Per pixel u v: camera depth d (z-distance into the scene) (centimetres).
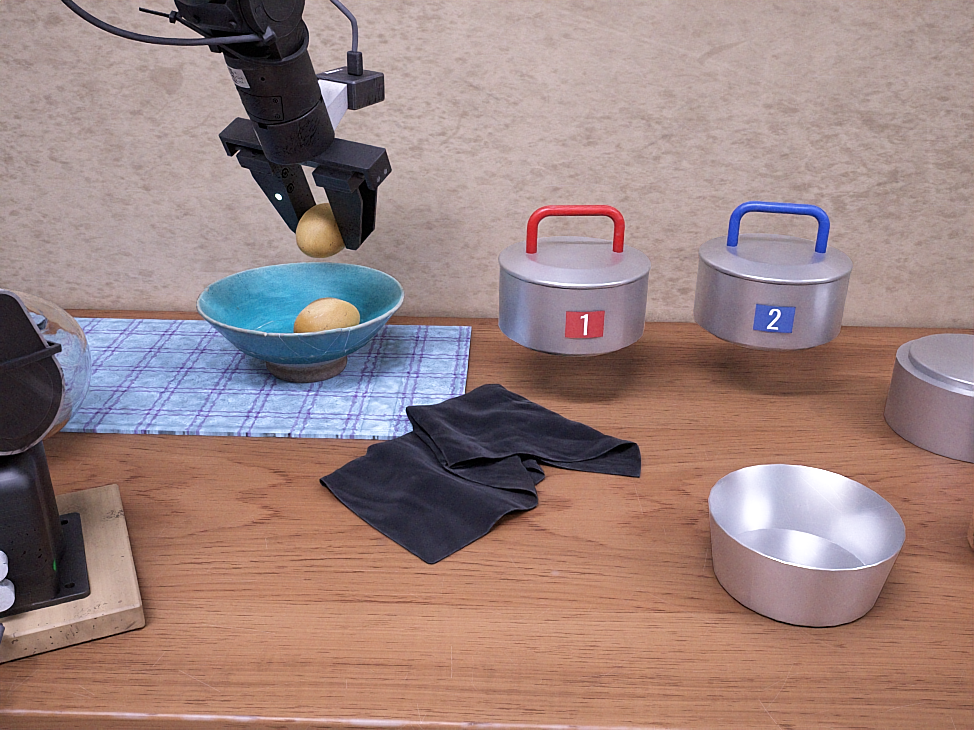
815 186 94.3
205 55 90.5
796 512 65.2
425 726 49.8
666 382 86.9
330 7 88.5
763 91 90.7
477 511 66.1
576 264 76.8
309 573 60.9
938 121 91.4
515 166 94.2
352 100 76.8
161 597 58.6
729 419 80.6
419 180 95.0
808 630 56.7
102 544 60.4
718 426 79.5
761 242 82.5
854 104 91.0
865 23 88.0
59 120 93.4
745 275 77.1
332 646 54.9
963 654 55.0
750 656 54.6
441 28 89.0
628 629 56.5
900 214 95.2
